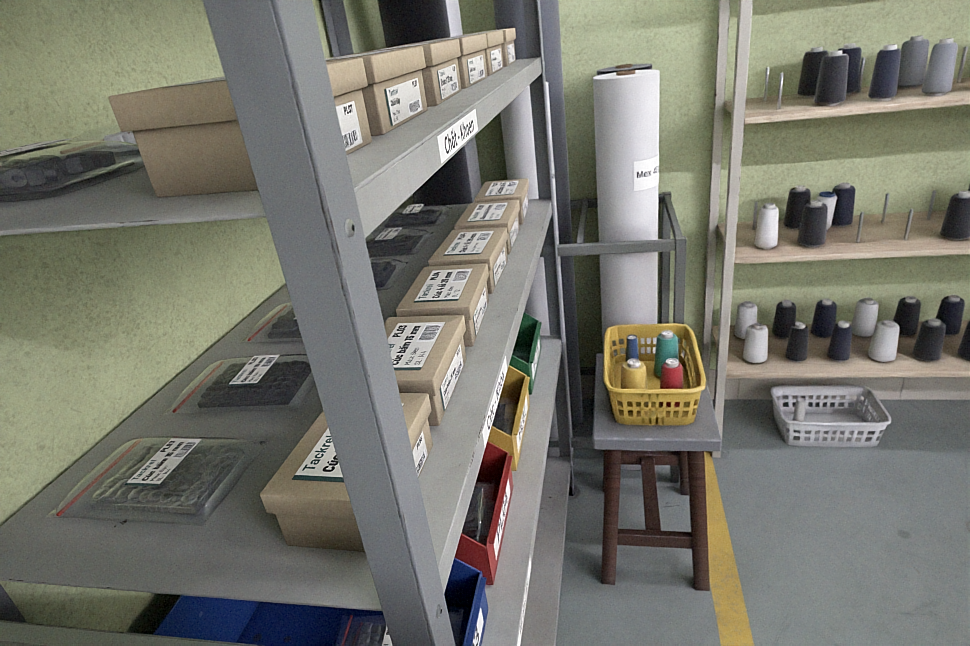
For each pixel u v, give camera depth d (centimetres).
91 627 68.2
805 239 152.8
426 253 113.5
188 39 86.2
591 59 166.0
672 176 176.8
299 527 49.1
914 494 160.4
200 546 51.7
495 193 123.5
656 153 141.3
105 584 49.1
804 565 144.8
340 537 48.6
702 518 134.6
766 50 157.8
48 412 63.7
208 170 35.5
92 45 70.2
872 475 168.3
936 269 176.0
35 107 63.1
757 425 193.4
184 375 80.5
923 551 144.4
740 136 139.3
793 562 145.9
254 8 25.5
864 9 150.0
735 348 180.0
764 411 199.4
